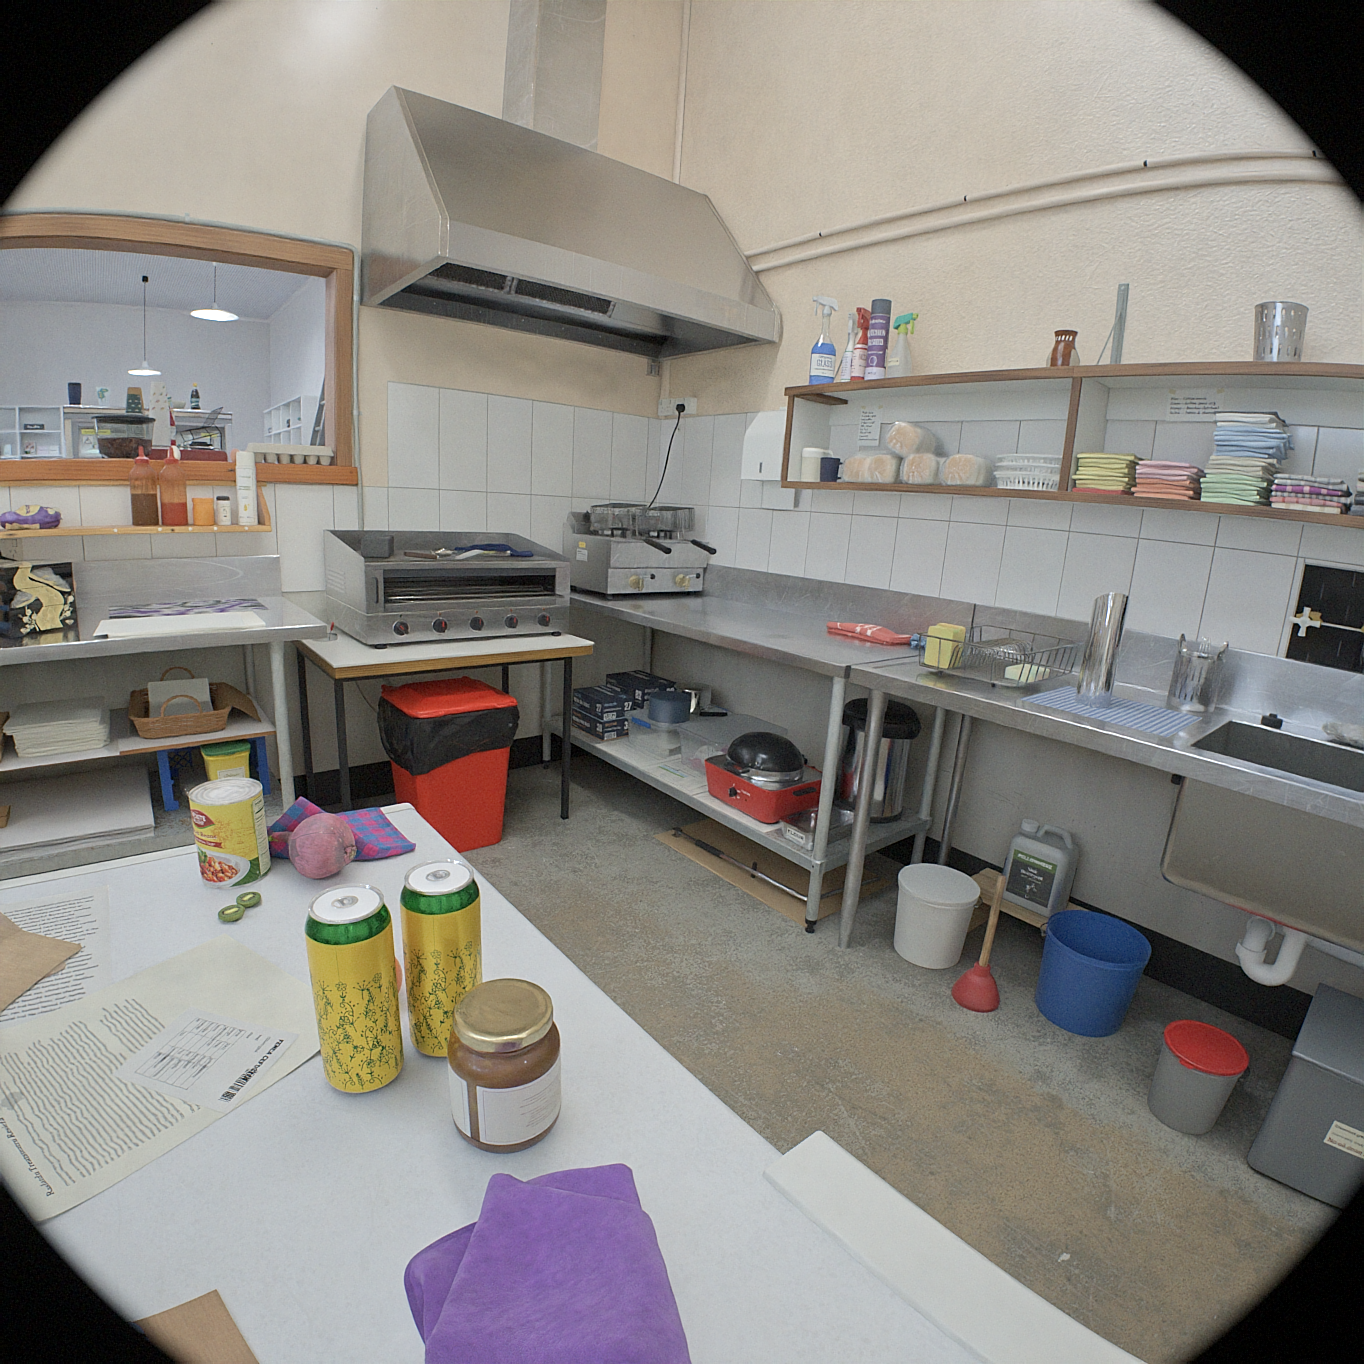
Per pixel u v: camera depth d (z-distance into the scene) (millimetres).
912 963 2185
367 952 475
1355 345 1536
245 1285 350
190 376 10084
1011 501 2324
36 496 2111
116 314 9227
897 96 2403
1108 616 1699
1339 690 1652
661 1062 564
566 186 2504
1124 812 2162
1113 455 1872
